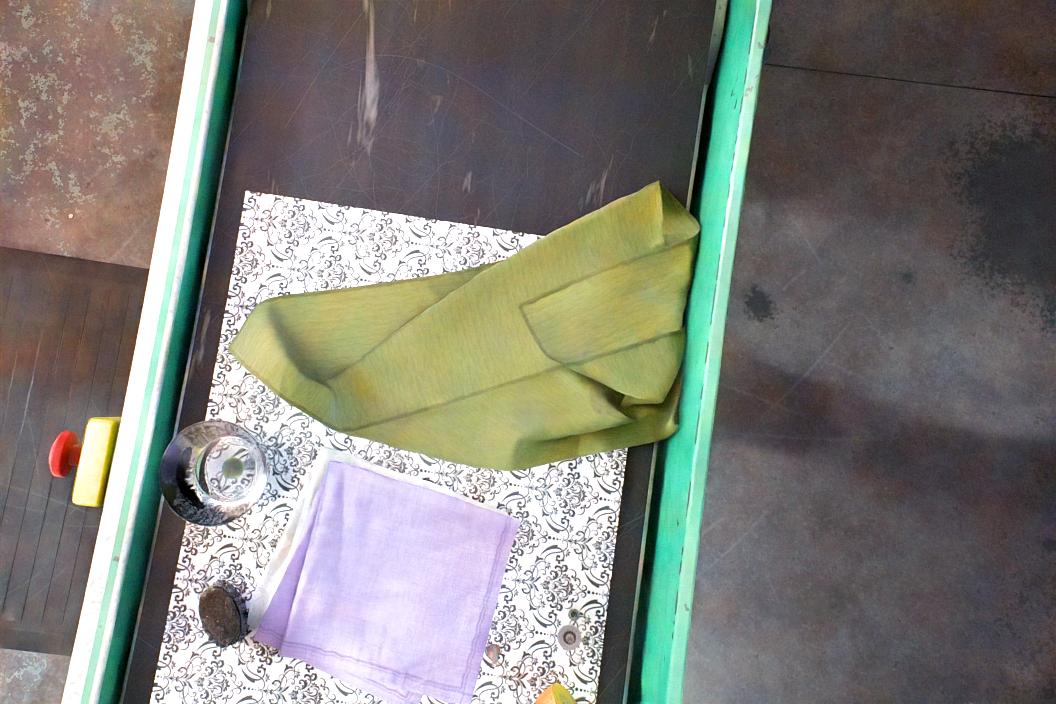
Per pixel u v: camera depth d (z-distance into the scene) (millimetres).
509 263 909
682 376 897
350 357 912
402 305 916
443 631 883
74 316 1717
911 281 1729
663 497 903
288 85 940
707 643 1673
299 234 924
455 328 911
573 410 896
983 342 1719
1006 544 1689
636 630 942
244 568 896
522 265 910
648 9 946
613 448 904
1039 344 1719
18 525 1685
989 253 1733
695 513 805
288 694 886
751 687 1667
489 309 913
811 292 1727
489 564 891
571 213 929
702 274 879
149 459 890
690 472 813
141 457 873
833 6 1773
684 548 803
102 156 1748
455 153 934
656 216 923
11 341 1713
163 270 888
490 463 892
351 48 943
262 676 888
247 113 937
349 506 892
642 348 889
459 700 883
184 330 931
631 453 908
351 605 885
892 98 1758
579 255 918
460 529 888
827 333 1721
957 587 1683
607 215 915
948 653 1673
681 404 884
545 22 945
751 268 1731
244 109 938
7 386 1705
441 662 881
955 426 1706
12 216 1739
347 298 917
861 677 1669
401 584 886
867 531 1690
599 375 879
